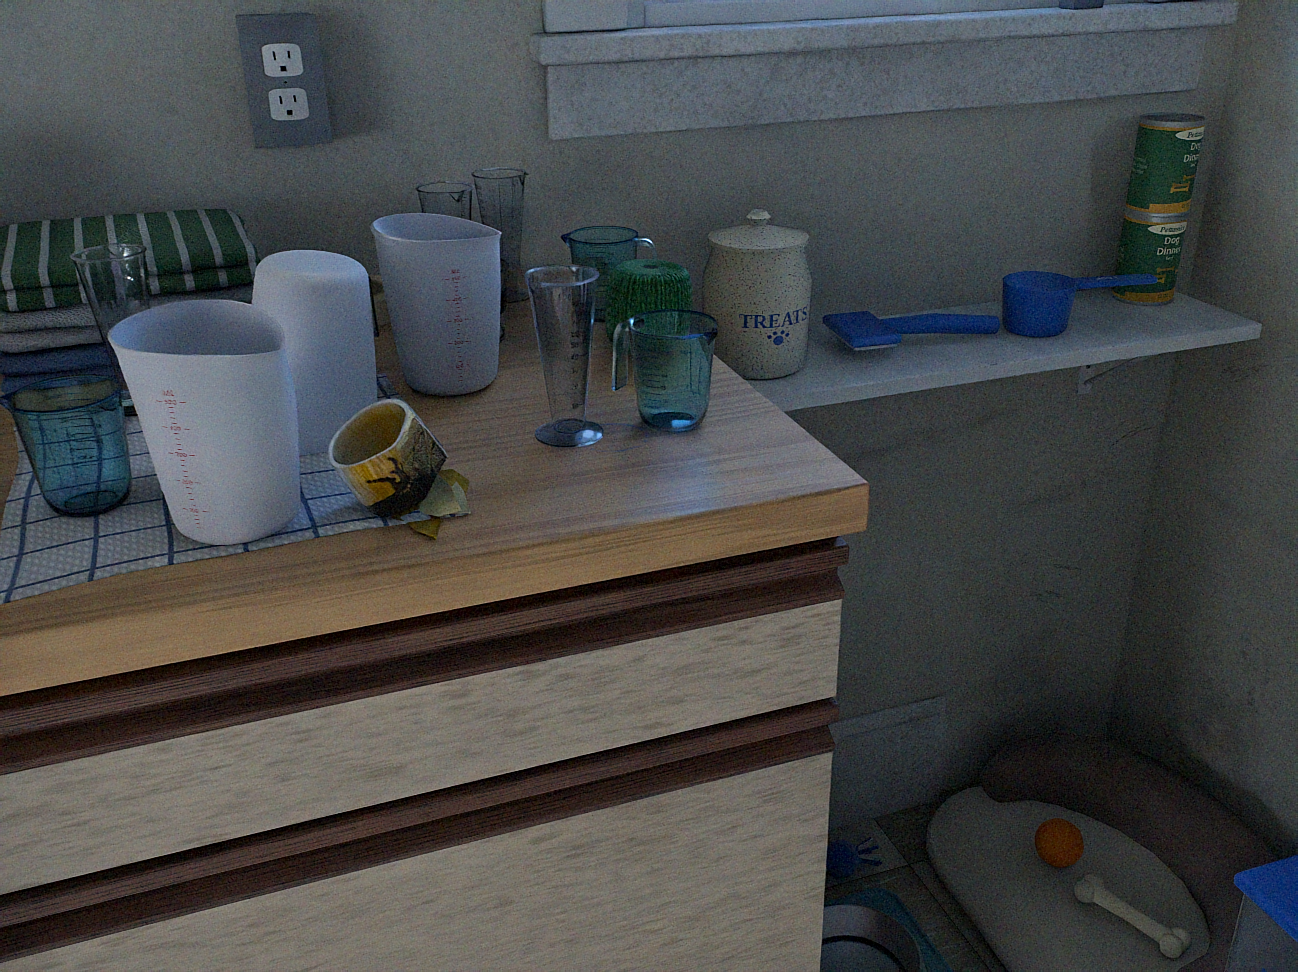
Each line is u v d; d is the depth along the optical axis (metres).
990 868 1.675
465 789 0.837
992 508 1.702
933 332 1.403
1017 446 1.671
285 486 0.751
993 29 1.354
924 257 1.497
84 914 0.783
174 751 0.749
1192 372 1.678
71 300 0.968
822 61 1.331
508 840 0.868
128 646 0.690
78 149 1.134
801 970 1.036
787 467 0.850
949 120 1.432
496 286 0.961
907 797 1.859
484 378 0.981
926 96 1.391
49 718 0.708
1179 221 1.487
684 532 0.789
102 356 0.995
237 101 1.163
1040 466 1.700
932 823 1.773
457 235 0.994
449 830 0.851
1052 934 1.566
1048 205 1.528
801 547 0.858
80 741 0.727
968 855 1.702
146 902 0.793
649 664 0.848
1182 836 1.637
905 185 1.447
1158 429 1.748
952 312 1.518
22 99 1.103
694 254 1.389
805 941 1.023
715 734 0.890
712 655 0.864
